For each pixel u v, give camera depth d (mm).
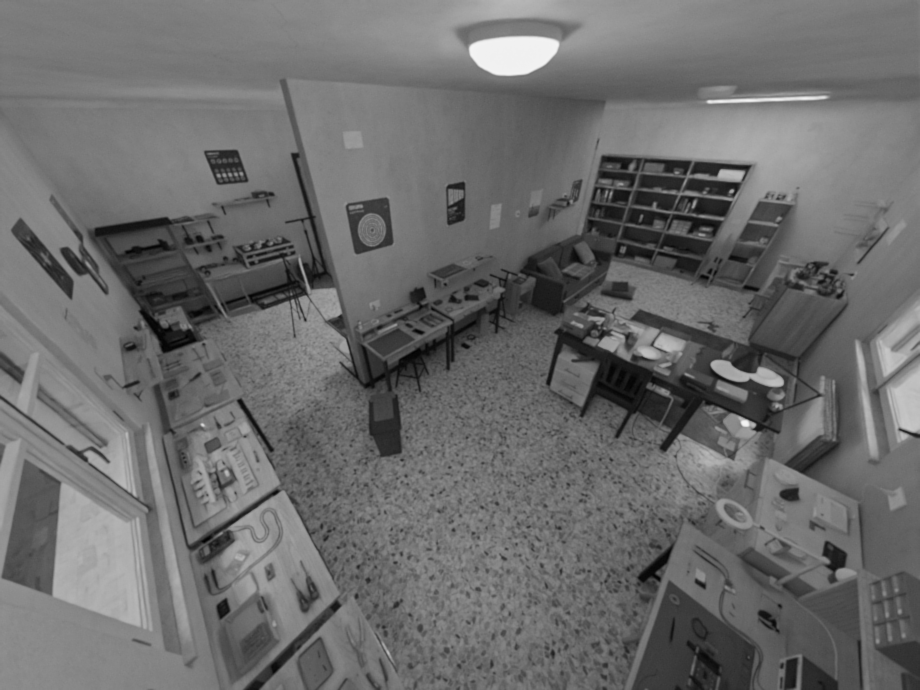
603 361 2708
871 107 3894
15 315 1355
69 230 2925
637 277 5975
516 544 2237
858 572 1176
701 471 2686
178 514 1685
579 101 4155
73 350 1609
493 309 4869
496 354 4052
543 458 2803
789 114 4369
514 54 911
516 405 3325
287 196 5158
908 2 734
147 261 4277
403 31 926
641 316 4775
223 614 1341
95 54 1186
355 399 3418
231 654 1246
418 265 3333
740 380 2498
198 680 1086
